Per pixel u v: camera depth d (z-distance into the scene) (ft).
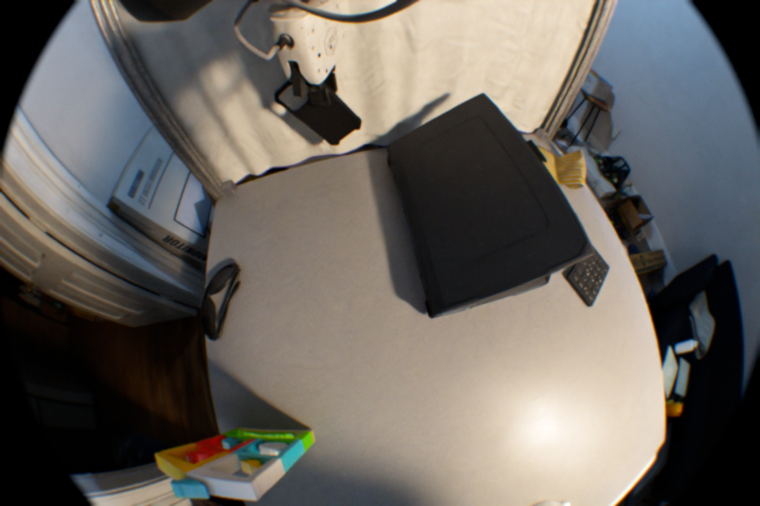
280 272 1.218
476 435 0.802
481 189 0.981
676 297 1.845
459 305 0.889
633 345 0.875
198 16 0.480
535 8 0.723
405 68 1.149
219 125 1.118
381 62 1.056
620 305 1.028
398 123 1.549
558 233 0.734
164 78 0.644
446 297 0.933
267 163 1.549
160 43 0.472
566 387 0.854
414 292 1.160
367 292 1.164
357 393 0.932
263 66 0.891
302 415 0.870
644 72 2.142
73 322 2.625
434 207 1.098
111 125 1.209
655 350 0.801
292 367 0.983
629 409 0.658
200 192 2.790
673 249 2.894
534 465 0.658
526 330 1.035
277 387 0.930
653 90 2.160
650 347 0.827
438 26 0.914
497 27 0.911
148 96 0.602
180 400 2.523
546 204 0.788
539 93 1.402
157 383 2.582
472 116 1.116
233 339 1.033
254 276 1.207
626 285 1.088
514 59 1.097
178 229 2.239
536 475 0.620
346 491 0.671
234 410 0.846
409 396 0.921
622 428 0.604
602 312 1.026
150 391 2.455
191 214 2.532
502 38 0.976
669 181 2.717
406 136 1.356
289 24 0.460
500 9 0.786
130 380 2.438
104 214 1.214
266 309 1.119
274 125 1.252
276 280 1.196
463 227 0.984
